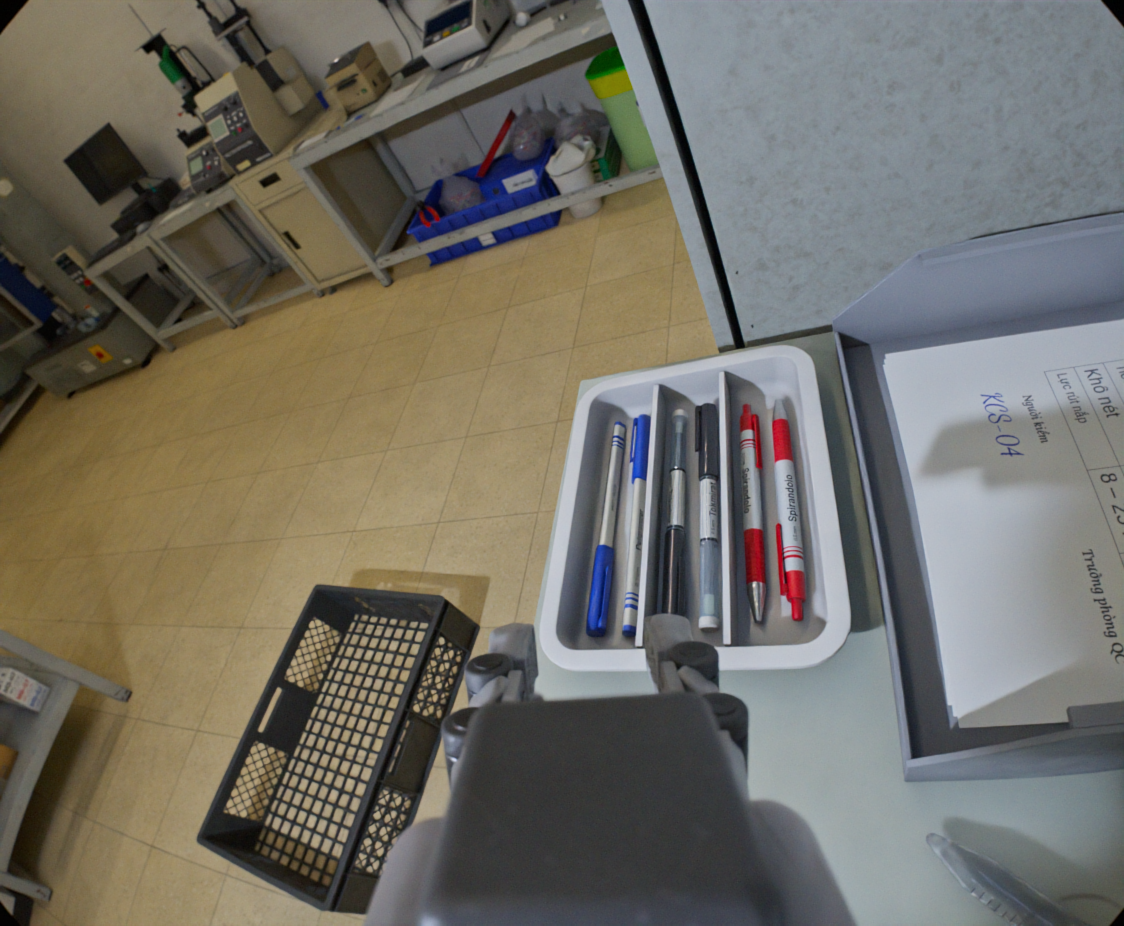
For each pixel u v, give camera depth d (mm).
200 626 1768
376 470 1871
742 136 331
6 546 2859
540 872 51
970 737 228
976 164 316
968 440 302
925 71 284
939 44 272
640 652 284
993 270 313
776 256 389
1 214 2745
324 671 1439
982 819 212
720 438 345
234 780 1207
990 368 321
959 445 302
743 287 412
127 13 2317
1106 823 190
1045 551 254
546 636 310
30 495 3122
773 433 349
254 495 2078
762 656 260
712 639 298
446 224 2422
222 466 2304
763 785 253
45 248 2935
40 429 3790
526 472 1596
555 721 75
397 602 1362
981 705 231
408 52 2401
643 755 67
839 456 335
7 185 2735
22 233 2842
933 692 244
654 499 346
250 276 3289
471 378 1964
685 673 147
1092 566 241
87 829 1454
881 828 225
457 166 2806
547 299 2066
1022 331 328
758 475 336
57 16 2299
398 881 76
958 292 329
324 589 1418
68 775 1614
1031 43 259
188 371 3102
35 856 1467
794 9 274
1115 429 270
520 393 1812
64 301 3238
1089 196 313
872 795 234
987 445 296
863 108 306
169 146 2878
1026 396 302
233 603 1767
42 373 3651
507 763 67
